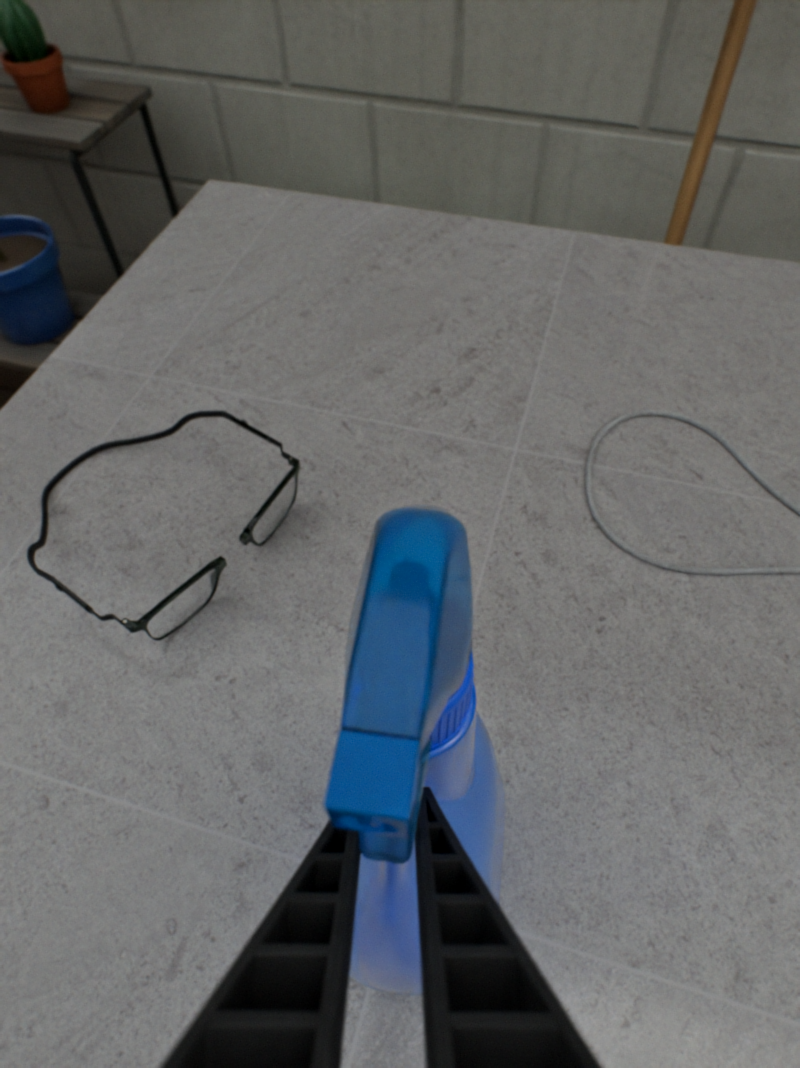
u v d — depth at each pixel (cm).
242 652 39.9
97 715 37.7
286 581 42.7
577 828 33.9
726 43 81.2
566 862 33.0
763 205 109.0
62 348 56.3
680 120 103.2
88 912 32.1
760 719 37.1
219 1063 9.9
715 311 58.0
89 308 125.7
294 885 13.6
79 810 34.8
